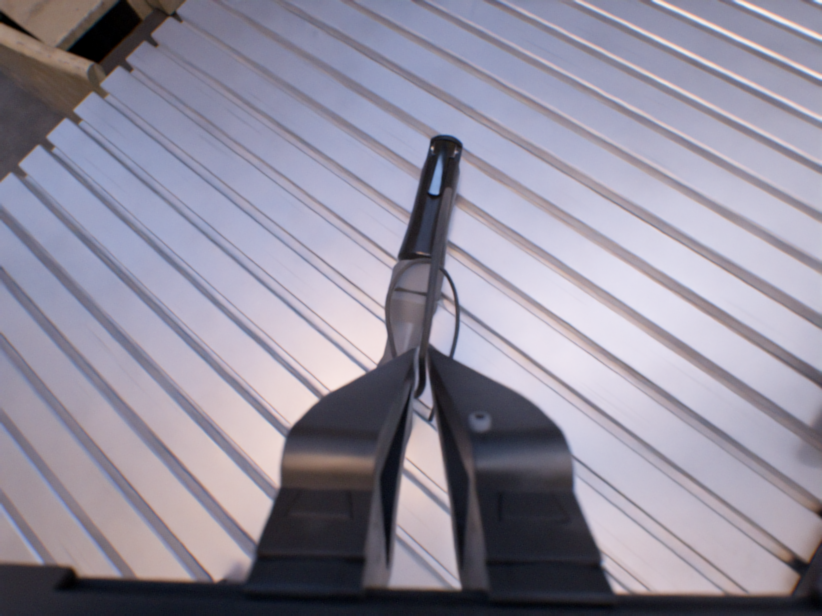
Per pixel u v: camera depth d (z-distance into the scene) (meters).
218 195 0.322
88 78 0.453
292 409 0.273
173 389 0.294
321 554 0.057
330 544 0.058
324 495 0.066
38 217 0.335
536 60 0.325
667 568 0.228
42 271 0.322
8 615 0.052
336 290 0.291
